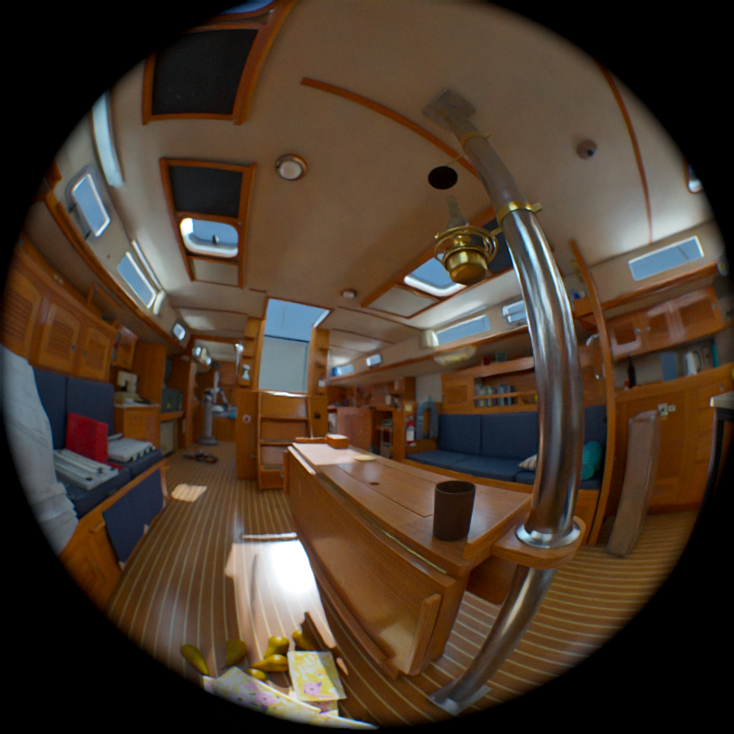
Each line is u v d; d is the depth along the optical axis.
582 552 0.523
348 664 0.234
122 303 1.069
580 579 0.347
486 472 1.412
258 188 0.857
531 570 0.169
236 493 1.655
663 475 0.385
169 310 1.971
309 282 1.840
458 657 0.219
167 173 0.543
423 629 0.138
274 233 1.217
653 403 0.608
